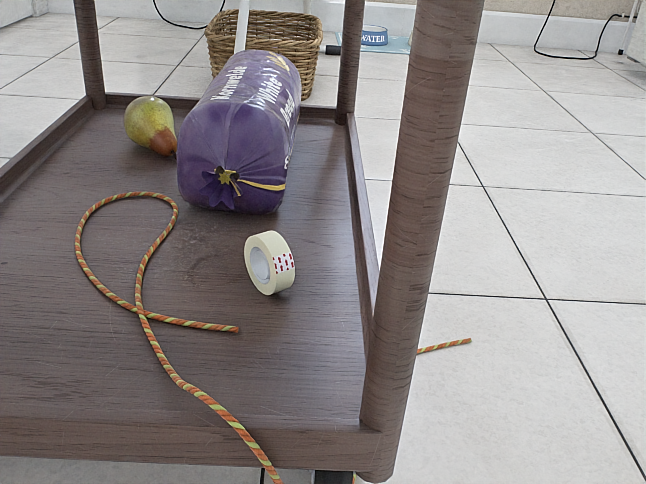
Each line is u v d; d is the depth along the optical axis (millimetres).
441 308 752
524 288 805
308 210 685
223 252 593
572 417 603
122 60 1680
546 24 2248
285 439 379
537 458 555
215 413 382
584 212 1026
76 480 499
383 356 349
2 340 458
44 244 582
